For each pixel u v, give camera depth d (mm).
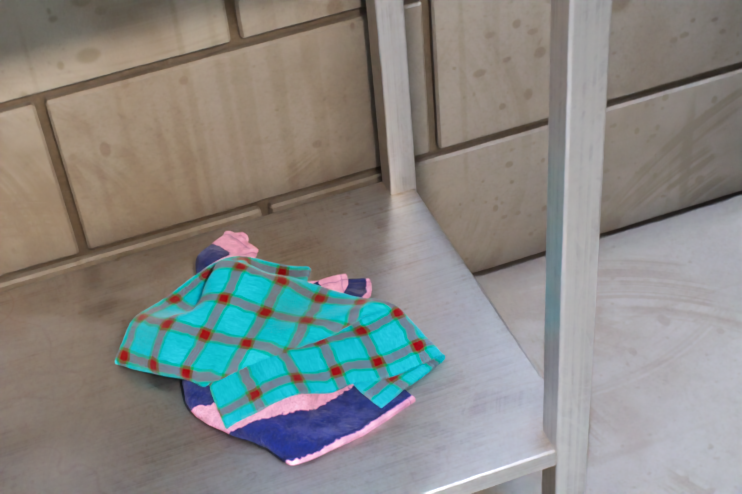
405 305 1230
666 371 1397
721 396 1361
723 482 1277
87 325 1259
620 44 1391
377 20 1220
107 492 1095
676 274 1511
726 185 1586
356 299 1197
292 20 1242
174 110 1263
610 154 1490
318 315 1175
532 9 1325
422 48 1312
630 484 1287
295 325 1160
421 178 1420
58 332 1256
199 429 1138
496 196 1474
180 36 1214
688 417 1345
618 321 1463
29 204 1278
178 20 1203
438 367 1163
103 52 1198
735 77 1477
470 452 1084
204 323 1168
